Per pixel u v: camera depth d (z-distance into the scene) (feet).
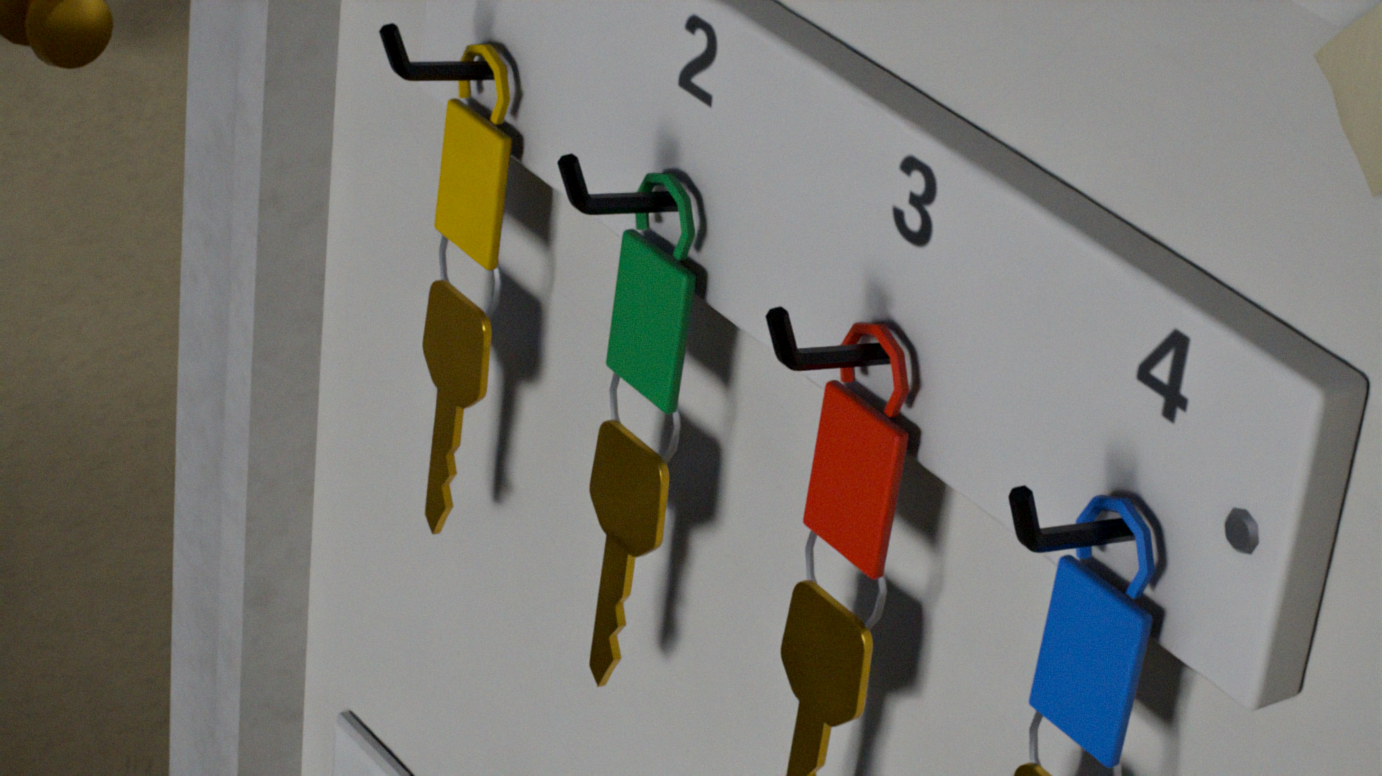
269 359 2.604
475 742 2.557
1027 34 1.850
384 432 2.571
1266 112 1.706
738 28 2.007
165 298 7.144
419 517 2.554
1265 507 1.712
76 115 6.795
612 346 2.155
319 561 2.712
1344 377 1.678
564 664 2.419
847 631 2.006
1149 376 1.766
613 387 2.179
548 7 2.176
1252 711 1.812
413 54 2.414
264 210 2.534
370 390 2.576
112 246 6.999
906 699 2.078
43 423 7.103
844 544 1.987
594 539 2.347
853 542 1.980
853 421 1.959
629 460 2.168
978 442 1.900
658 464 2.142
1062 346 1.820
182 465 2.795
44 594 7.315
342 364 2.605
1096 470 1.818
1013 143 1.880
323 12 2.482
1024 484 1.873
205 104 2.612
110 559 7.381
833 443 1.979
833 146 1.954
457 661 2.553
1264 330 1.714
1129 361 1.777
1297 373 1.678
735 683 2.236
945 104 1.923
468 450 2.469
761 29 1.993
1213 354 1.720
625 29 2.108
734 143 2.036
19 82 6.677
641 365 2.131
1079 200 1.828
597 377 2.298
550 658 2.434
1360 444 1.700
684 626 2.274
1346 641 1.739
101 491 7.279
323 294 2.606
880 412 1.950
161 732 7.703
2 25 6.564
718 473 2.200
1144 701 1.887
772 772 2.222
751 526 2.181
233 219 2.569
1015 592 1.965
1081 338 1.805
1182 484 1.762
